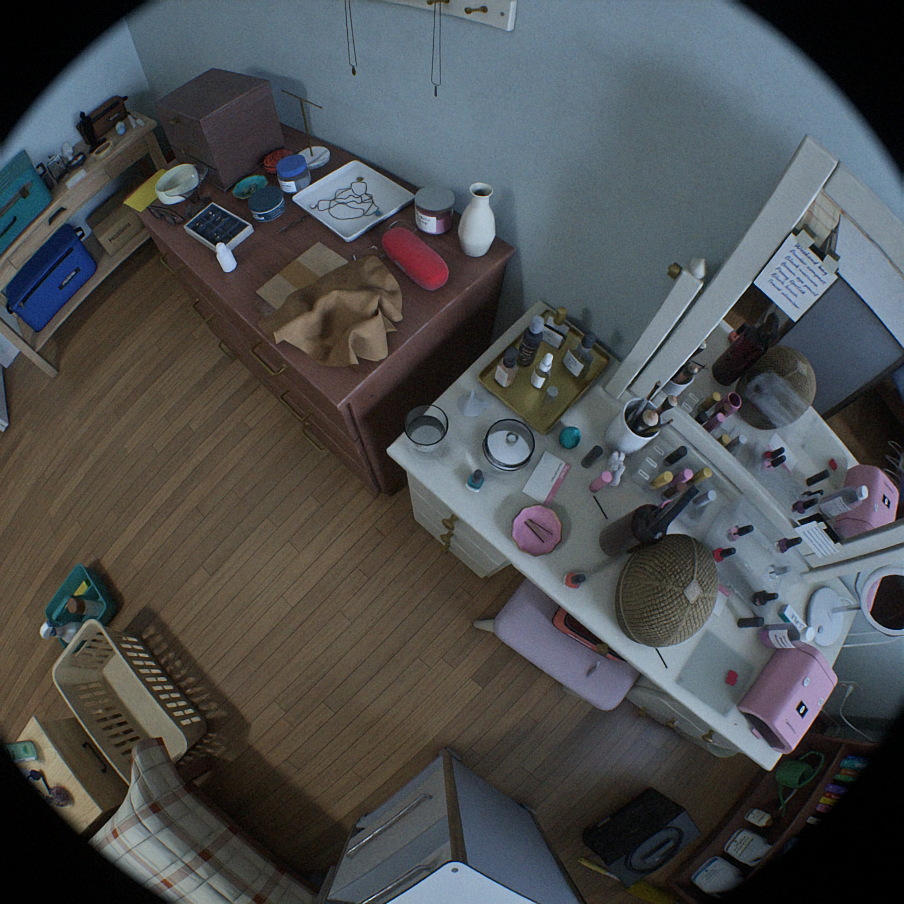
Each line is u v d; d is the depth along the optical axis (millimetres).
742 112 387
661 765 1306
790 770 1107
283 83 953
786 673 671
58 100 1091
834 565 690
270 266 902
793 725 606
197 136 836
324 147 1021
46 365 1679
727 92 379
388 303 796
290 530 1581
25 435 1664
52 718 1238
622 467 835
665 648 766
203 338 1828
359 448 1105
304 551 1559
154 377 1766
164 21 931
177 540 1550
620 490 866
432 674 1436
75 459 1635
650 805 1151
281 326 777
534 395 921
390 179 994
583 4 398
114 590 1468
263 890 769
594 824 1231
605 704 1010
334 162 1019
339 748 1335
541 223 836
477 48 575
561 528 820
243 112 840
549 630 1069
